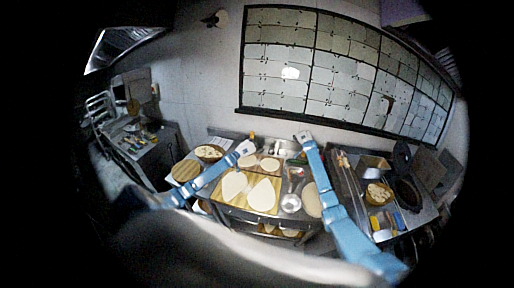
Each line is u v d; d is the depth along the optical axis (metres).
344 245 0.220
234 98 1.110
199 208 1.077
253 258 0.070
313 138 1.162
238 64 0.955
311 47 0.806
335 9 0.586
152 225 0.063
